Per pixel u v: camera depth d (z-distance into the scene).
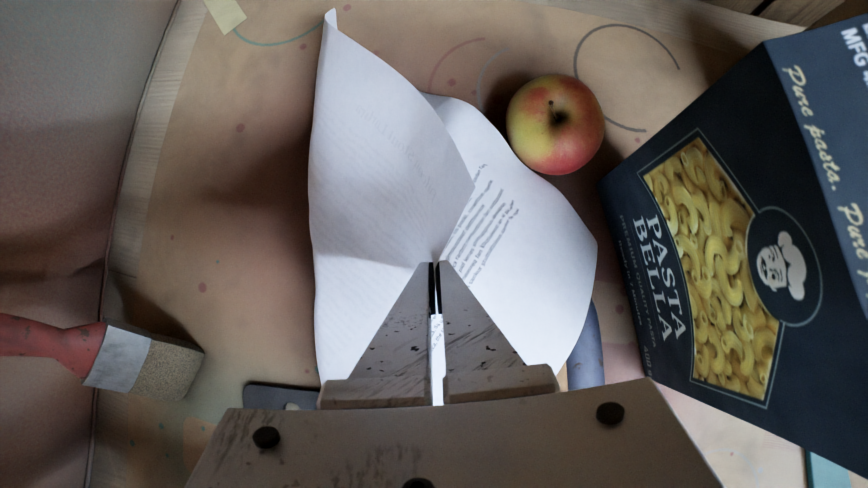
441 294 0.170
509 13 0.304
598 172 0.287
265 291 0.292
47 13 0.215
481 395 0.102
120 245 0.304
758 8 0.314
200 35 0.320
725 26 0.294
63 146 0.241
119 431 0.288
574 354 0.264
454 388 0.105
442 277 0.188
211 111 0.310
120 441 0.287
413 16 0.308
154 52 0.316
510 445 0.080
